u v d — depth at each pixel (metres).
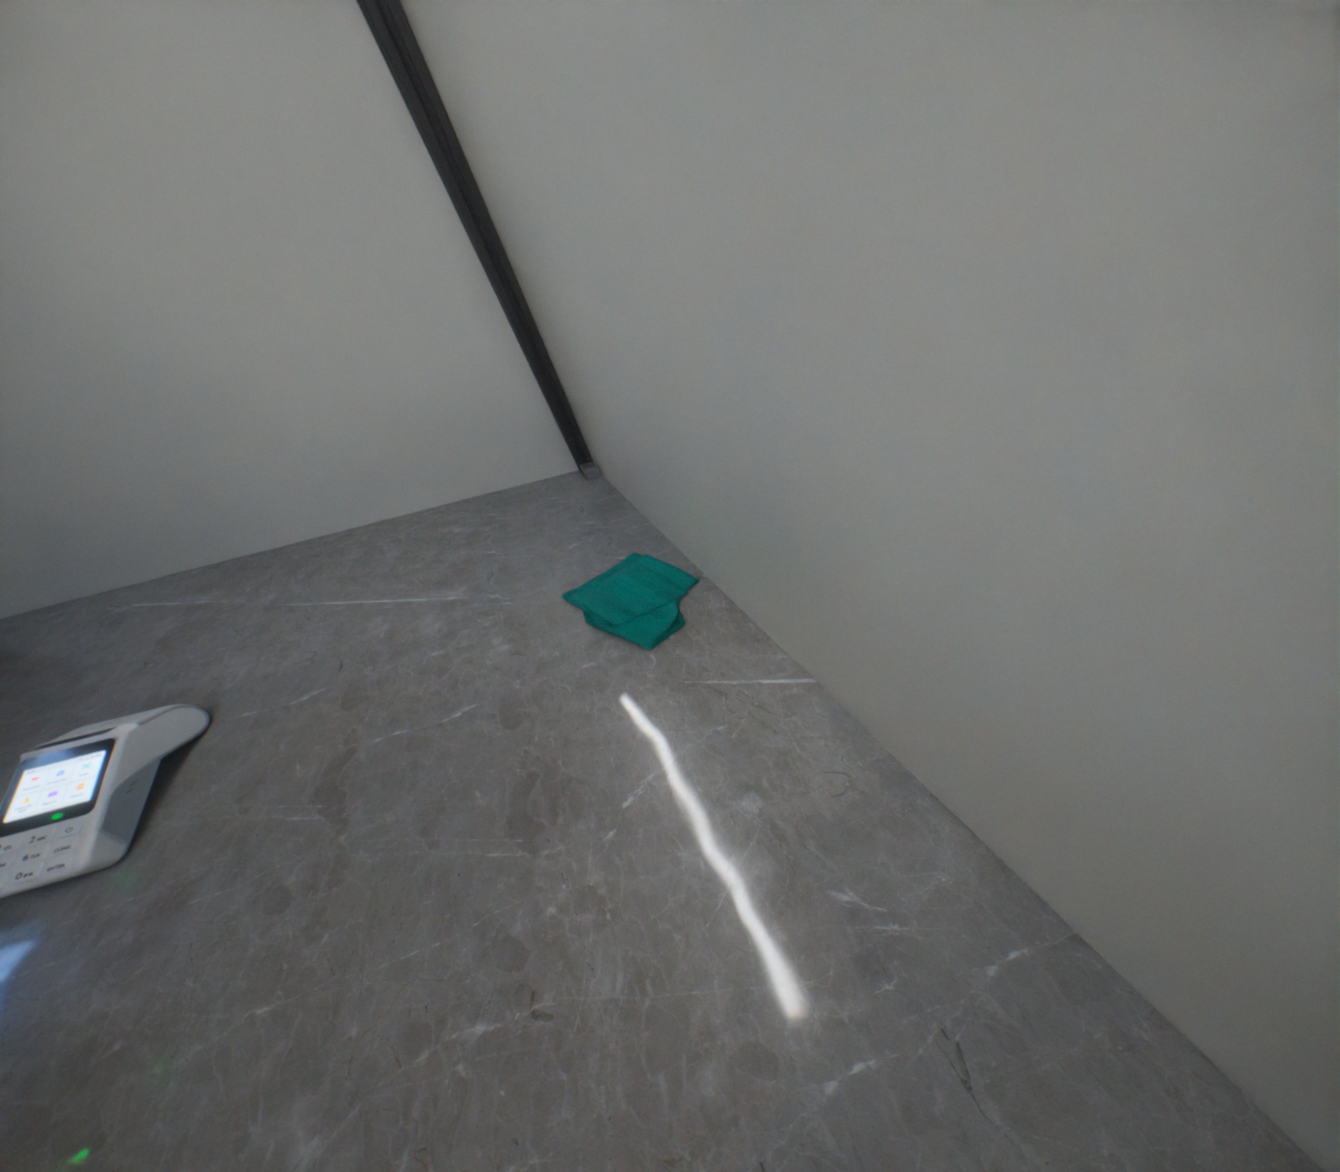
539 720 0.345
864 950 0.217
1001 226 0.087
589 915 0.240
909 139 0.092
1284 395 0.068
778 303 0.152
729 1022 0.202
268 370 0.458
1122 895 0.169
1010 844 0.223
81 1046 0.217
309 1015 0.218
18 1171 0.187
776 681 0.352
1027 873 0.225
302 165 0.359
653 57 0.139
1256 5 0.053
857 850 0.252
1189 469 0.083
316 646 0.443
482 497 0.692
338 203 0.384
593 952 0.227
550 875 0.257
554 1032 0.205
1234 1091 0.173
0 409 0.399
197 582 0.568
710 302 0.186
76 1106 0.201
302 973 0.232
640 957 0.223
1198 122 0.061
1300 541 0.075
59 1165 0.187
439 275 0.454
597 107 0.178
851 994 0.205
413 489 0.641
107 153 0.318
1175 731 0.114
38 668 0.459
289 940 0.244
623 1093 0.188
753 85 0.115
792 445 0.193
